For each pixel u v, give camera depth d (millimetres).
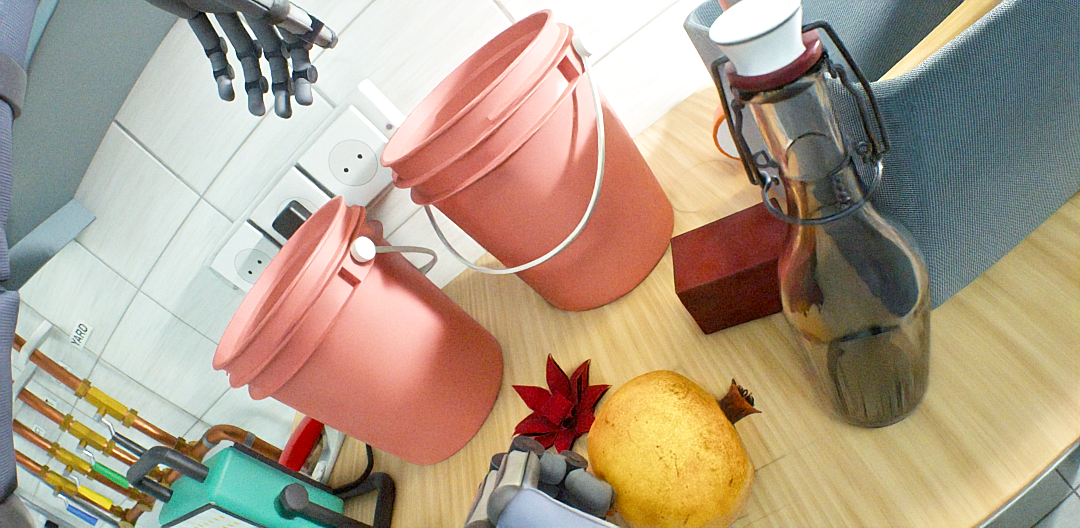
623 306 363
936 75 121
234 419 671
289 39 280
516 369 397
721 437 182
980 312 182
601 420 208
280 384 279
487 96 257
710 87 488
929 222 161
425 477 378
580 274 348
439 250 567
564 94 276
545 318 417
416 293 348
